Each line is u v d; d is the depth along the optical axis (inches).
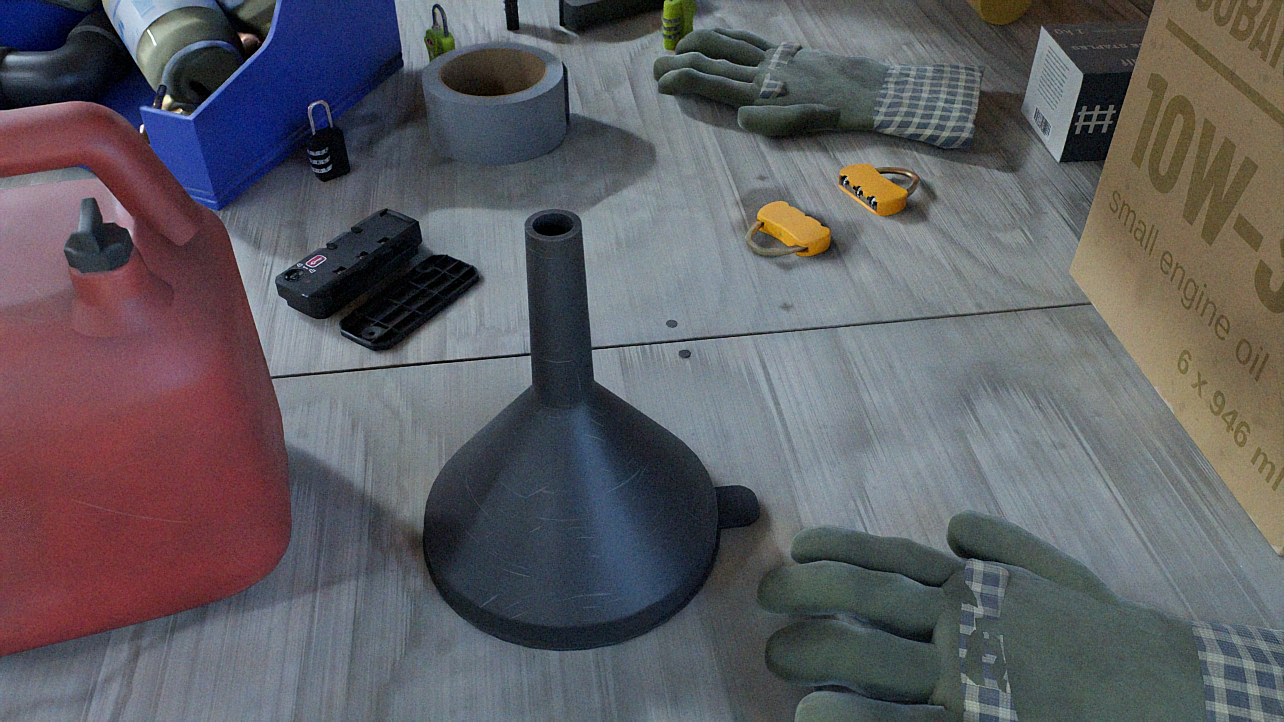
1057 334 25.42
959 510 21.34
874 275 27.20
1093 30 31.48
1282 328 19.70
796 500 21.55
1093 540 20.75
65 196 17.63
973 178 30.65
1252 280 20.37
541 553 18.52
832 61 34.05
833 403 23.67
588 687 18.40
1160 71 22.67
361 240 27.07
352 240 27.07
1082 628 18.15
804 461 22.36
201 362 16.42
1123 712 16.99
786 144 32.13
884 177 30.71
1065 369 24.48
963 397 23.80
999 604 18.51
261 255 27.98
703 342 25.26
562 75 31.46
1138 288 24.20
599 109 33.82
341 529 21.05
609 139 32.41
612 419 18.82
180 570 18.30
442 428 23.14
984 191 30.13
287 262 27.74
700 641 19.08
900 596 18.36
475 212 29.45
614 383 24.20
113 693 18.35
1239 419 21.16
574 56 36.65
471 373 24.47
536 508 18.50
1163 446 22.64
